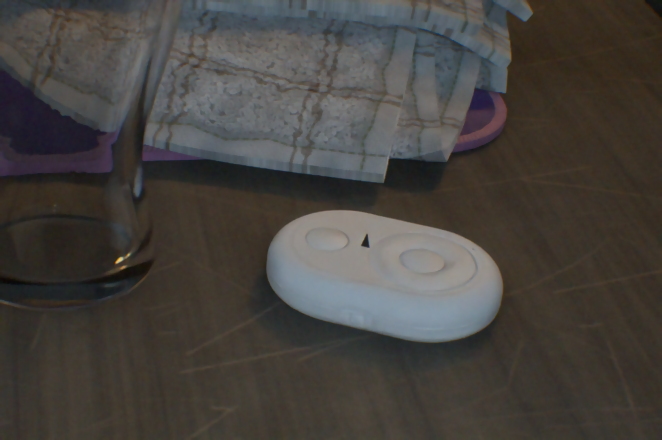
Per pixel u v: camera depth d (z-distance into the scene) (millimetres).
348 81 427
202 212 389
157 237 376
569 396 331
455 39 452
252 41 436
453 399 327
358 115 413
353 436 313
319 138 408
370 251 356
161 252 370
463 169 421
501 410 325
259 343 340
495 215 400
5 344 332
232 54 430
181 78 417
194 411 316
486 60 462
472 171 421
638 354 348
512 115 455
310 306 346
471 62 452
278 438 310
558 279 374
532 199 409
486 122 442
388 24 451
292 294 348
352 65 434
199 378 326
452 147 422
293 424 315
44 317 342
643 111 464
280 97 418
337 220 368
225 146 406
